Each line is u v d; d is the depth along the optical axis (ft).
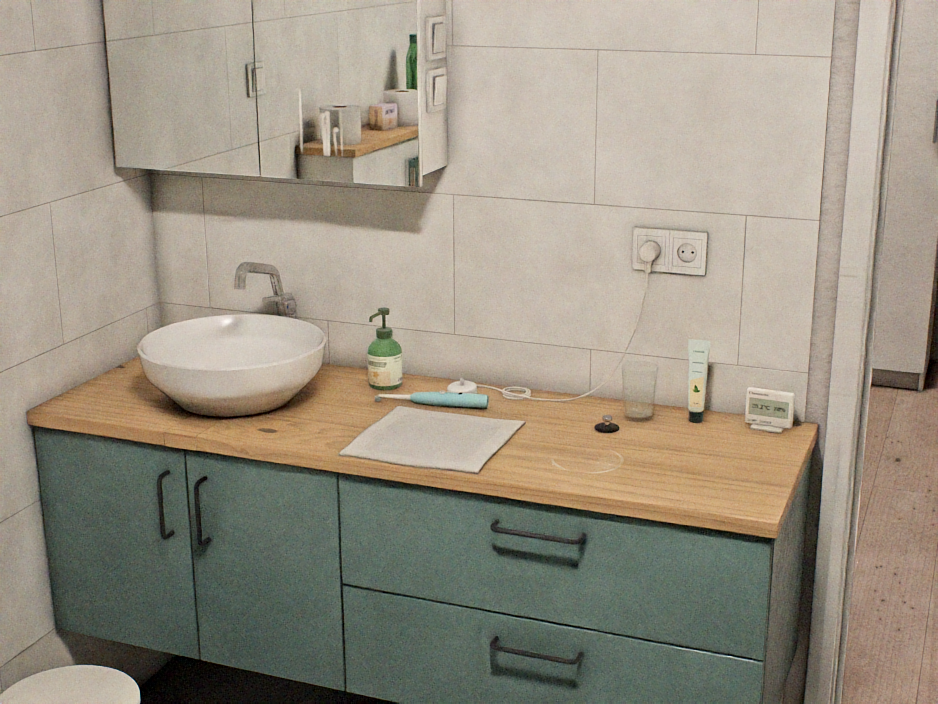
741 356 8.686
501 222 9.032
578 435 8.439
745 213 8.414
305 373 8.729
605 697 7.943
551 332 9.126
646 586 7.636
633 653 7.790
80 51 9.045
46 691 7.856
